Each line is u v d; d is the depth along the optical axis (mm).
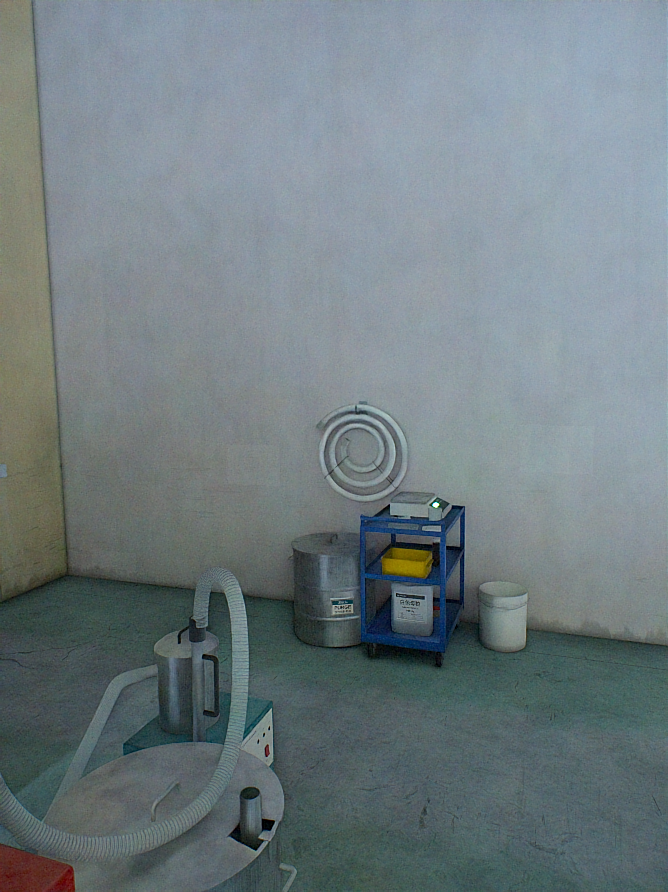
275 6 4383
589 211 3860
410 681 3569
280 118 4459
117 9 4799
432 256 4207
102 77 4908
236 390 4811
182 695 2171
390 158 4230
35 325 5155
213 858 1424
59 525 5454
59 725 3173
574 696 3380
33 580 5201
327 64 4304
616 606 4056
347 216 4373
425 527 3760
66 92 5034
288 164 4476
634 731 3048
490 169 4026
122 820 1542
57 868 947
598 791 2620
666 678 3560
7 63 4839
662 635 3983
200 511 5038
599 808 2519
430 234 4196
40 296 5196
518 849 2311
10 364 4934
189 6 4599
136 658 3908
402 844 2343
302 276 4532
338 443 4578
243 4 4459
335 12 4248
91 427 5311
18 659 3918
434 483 4371
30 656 3957
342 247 4409
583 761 2821
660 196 3724
